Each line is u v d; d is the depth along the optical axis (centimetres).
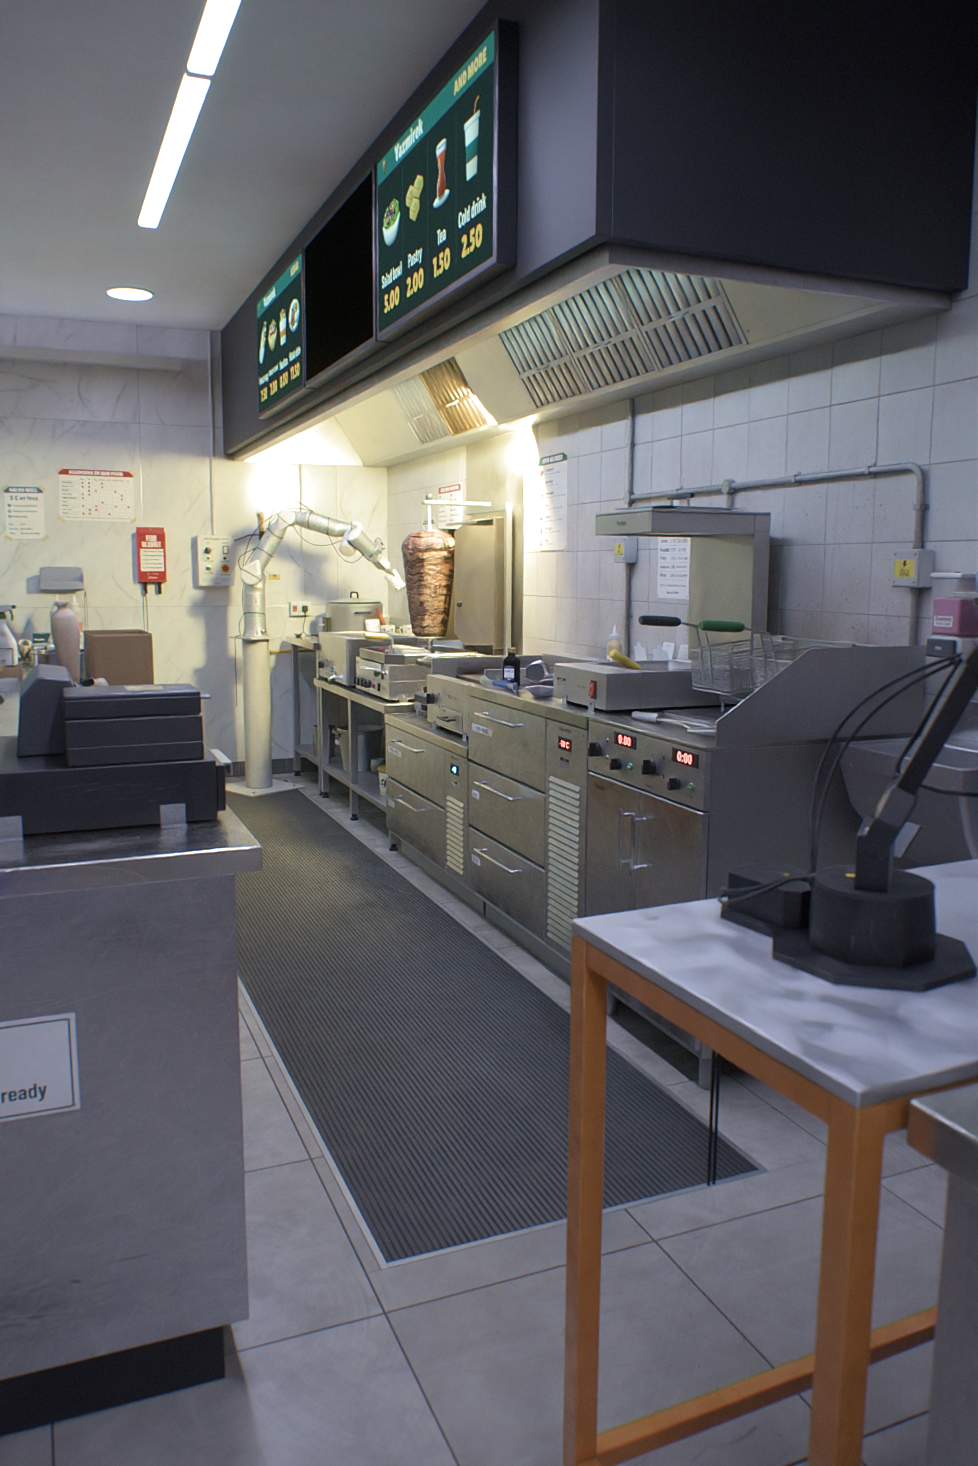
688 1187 234.0
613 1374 178.5
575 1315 132.9
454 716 432.5
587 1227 131.2
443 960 370.4
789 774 272.1
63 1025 157.7
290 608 692.7
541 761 347.1
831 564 319.5
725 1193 231.5
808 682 270.7
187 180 399.6
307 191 411.6
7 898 152.8
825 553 321.7
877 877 111.3
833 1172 89.0
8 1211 158.3
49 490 631.8
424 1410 170.5
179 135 345.1
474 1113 266.1
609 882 309.1
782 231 244.8
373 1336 187.3
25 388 619.8
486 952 378.9
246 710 647.6
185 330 649.3
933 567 283.2
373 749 606.1
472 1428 166.9
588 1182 130.4
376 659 524.6
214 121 346.4
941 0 253.7
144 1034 162.8
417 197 309.6
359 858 500.7
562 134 238.4
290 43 294.3
